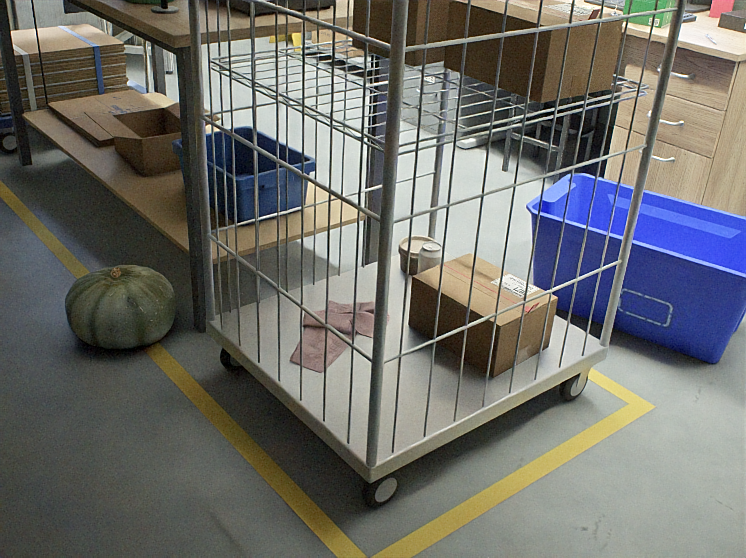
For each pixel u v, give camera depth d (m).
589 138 3.579
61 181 3.278
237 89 4.480
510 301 2.012
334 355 2.028
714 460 2.016
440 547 1.728
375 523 1.777
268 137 2.729
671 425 2.126
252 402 2.118
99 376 2.180
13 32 3.677
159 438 1.979
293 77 4.741
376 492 1.778
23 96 3.442
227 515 1.775
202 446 1.962
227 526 1.748
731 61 2.685
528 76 1.653
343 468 1.922
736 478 1.963
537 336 2.050
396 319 2.194
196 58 1.805
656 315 2.410
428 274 2.111
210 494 1.826
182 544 1.699
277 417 2.071
